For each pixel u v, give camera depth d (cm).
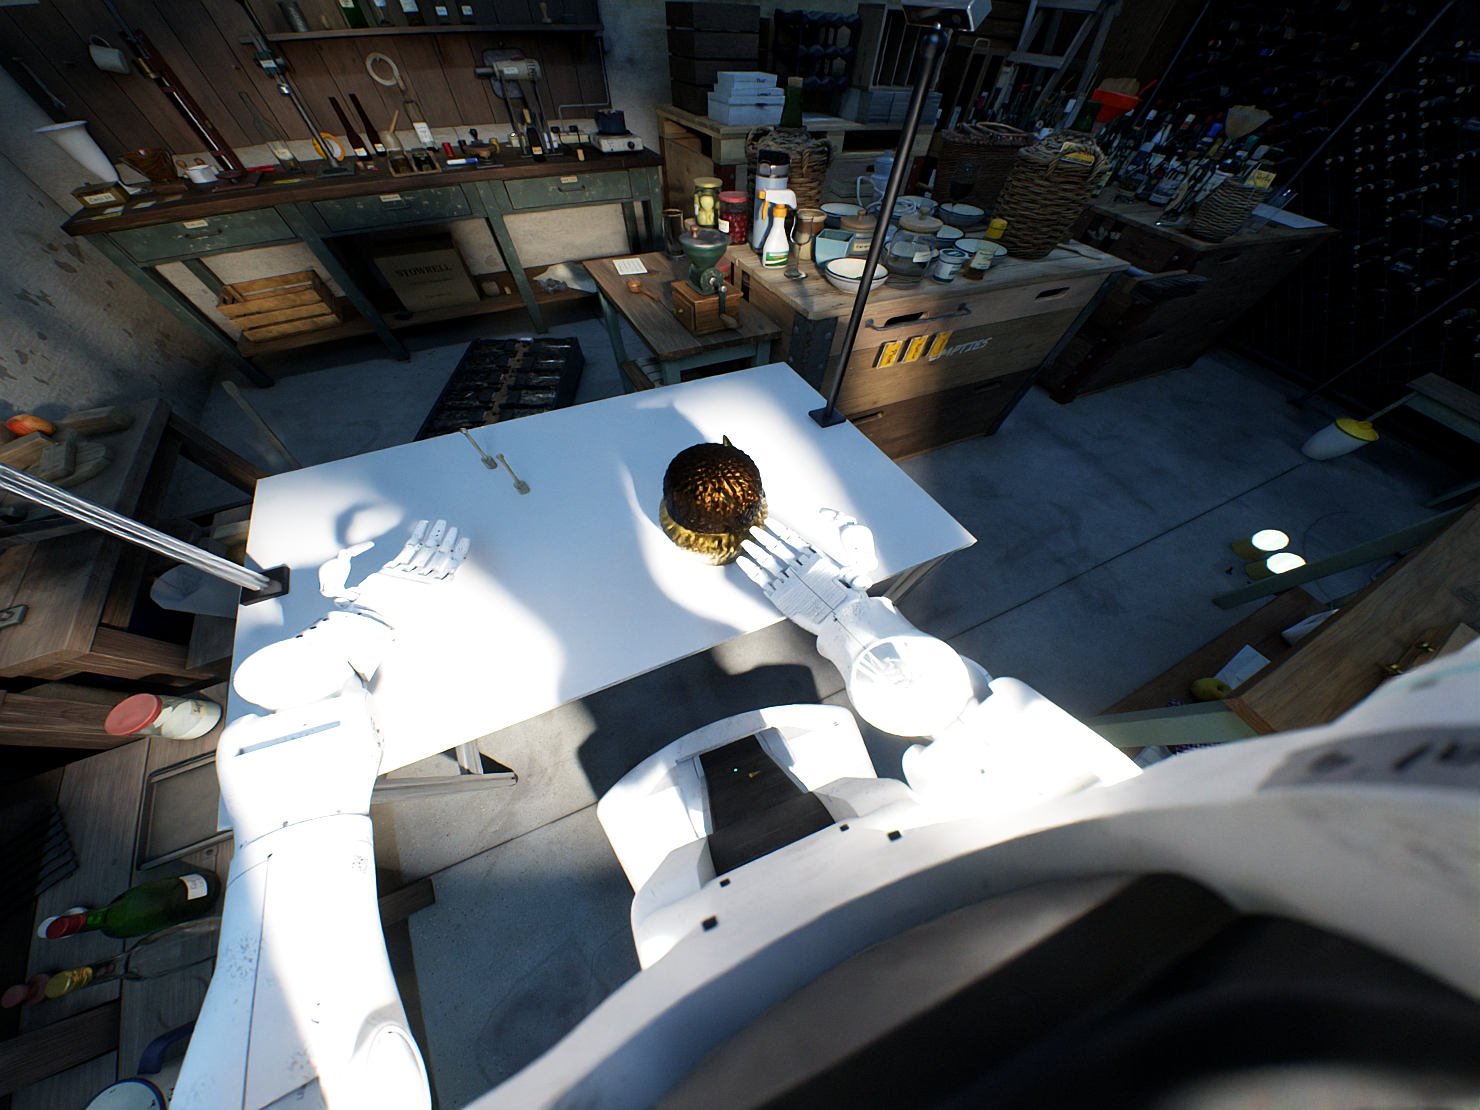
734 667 131.8
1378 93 173.1
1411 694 6.8
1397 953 5.1
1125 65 215.1
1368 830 5.1
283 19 141.3
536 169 176.2
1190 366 254.1
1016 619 145.4
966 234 138.2
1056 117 223.9
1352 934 5.5
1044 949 6.6
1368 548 111.9
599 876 99.9
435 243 202.6
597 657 59.5
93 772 74.9
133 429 101.2
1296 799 5.7
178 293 197.3
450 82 175.2
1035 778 21.1
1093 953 6.6
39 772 92.5
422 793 74.8
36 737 66.1
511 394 185.3
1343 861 5.4
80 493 88.4
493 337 239.0
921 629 141.9
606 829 76.8
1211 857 7.1
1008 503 177.5
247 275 203.7
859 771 83.7
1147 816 8.0
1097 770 19.6
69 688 105.5
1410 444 203.9
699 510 52.7
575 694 56.4
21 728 63.0
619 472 80.8
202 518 138.0
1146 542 168.2
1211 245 149.7
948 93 208.2
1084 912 7.0
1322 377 235.7
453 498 75.5
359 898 27.3
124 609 83.1
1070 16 222.6
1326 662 57.8
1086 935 6.7
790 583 41.7
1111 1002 6.2
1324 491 192.0
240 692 35.2
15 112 131.3
